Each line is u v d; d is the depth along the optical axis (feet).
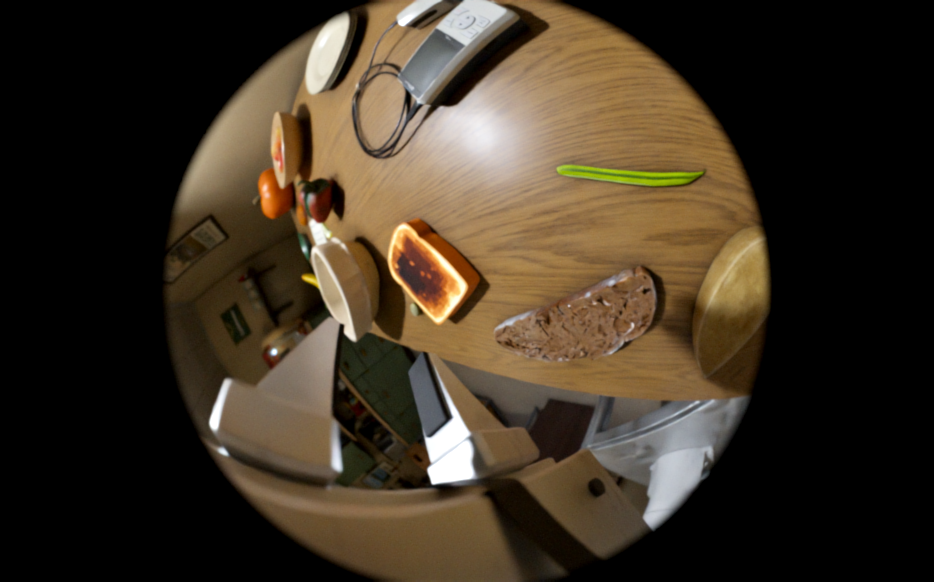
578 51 0.210
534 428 4.185
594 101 0.283
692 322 0.354
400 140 0.658
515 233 0.605
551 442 3.671
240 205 2.087
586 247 0.494
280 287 6.107
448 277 0.776
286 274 6.293
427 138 0.594
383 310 1.524
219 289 4.028
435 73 0.353
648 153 0.277
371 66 0.474
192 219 1.043
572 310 0.563
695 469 0.375
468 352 1.087
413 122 0.584
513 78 0.346
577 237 0.497
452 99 0.467
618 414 3.604
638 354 0.514
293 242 6.451
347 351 6.428
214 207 1.425
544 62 0.277
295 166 1.145
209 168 0.774
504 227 0.617
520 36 0.245
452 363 6.882
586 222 0.462
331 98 0.728
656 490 0.524
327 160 1.047
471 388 7.068
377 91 0.570
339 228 1.360
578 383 0.730
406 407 8.018
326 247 1.009
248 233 3.350
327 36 0.358
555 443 3.606
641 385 0.543
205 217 1.356
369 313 1.297
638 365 0.527
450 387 0.202
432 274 0.826
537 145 0.431
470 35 0.239
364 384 6.780
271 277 5.813
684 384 0.414
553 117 0.365
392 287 1.243
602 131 0.318
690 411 0.545
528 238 0.588
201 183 0.801
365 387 6.796
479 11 0.174
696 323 0.304
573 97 0.305
